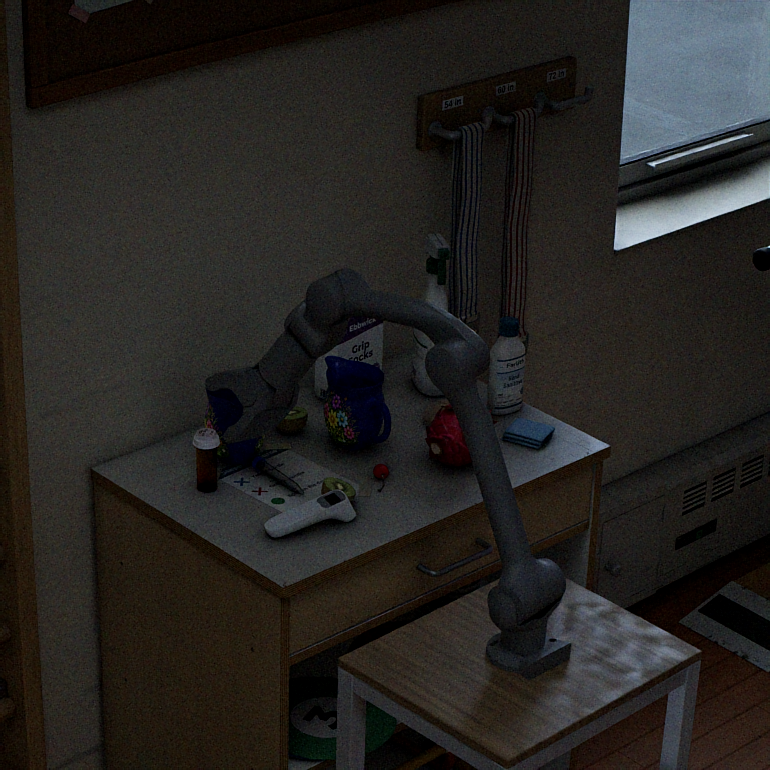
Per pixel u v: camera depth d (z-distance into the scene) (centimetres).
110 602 374.3
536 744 311.2
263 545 342.3
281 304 378.0
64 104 331.3
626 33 404.0
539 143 401.7
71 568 373.3
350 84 366.2
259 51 350.7
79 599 377.5
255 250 368.9
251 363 379.5
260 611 339.8
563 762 404.3
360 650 331.4
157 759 380.3
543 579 322.2
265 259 371.2
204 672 358.6
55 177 336.2
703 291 452.4
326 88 363.2
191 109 347.2
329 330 326.9
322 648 345.9
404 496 354.7
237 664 350.1
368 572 345.2
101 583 374.5
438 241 371.0
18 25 319.6
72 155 336.4
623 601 465.7
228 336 373.4
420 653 330.5
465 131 377.8
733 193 454.4
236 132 355.1
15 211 334.3
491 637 334.0
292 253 374.5
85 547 373.3
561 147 406.0
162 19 334.4
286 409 343.7
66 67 327.1
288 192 367.9
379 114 373.3
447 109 380.3
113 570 369.9
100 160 340.3
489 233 403.5
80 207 341.8
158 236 354.3
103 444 366.0
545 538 371.0
